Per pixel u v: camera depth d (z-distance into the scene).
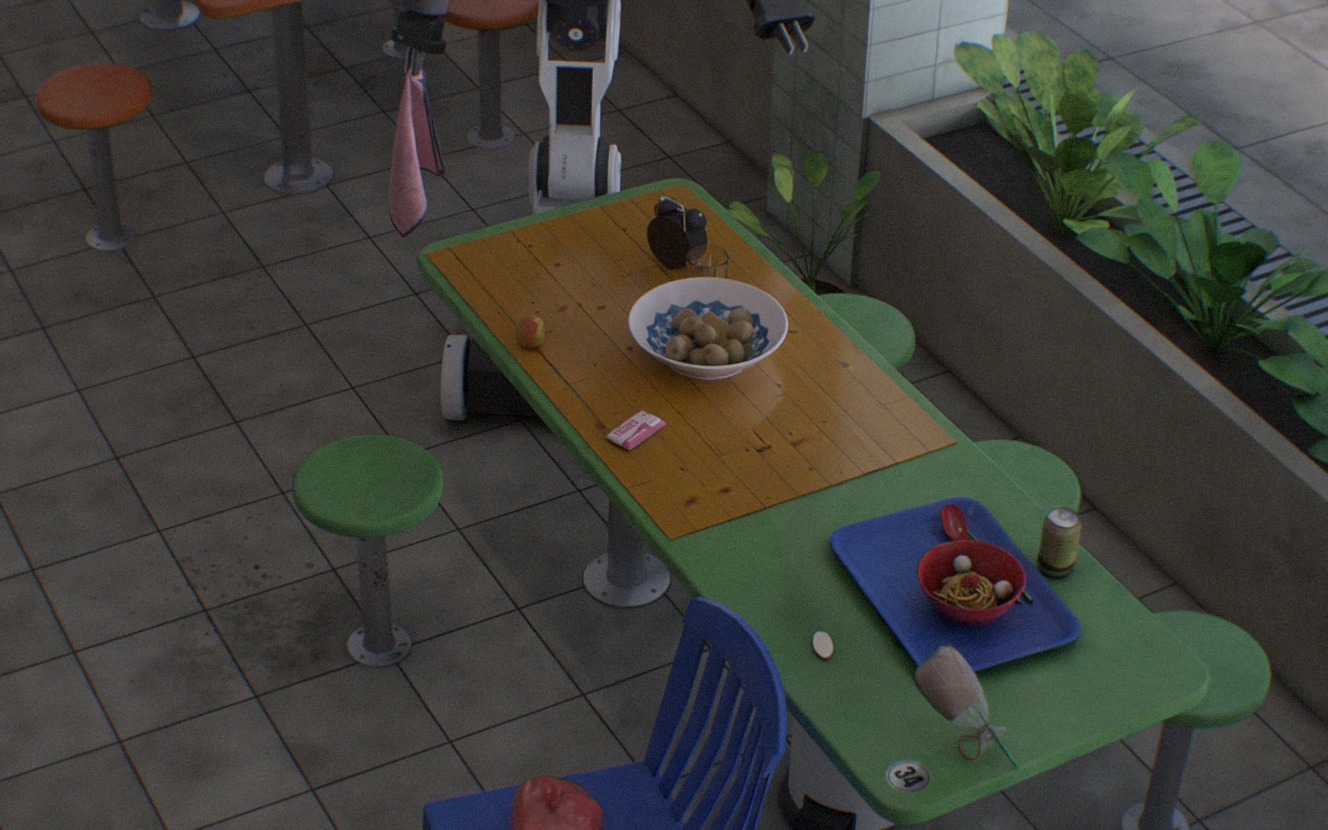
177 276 6.079
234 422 5.585
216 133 6.669
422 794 4.631
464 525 5.299
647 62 6.990
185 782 4.636
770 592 3.998
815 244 6.187
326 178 6.464
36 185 6.435
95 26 7.195
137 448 5.497
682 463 4.270
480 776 4.675
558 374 4.480
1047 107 5.468
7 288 6.025
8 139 6.636
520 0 6.381
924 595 3.988
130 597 5.076
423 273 4.785
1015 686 3.821
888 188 5.812
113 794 4.602
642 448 4.303
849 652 3.881
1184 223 5.234
